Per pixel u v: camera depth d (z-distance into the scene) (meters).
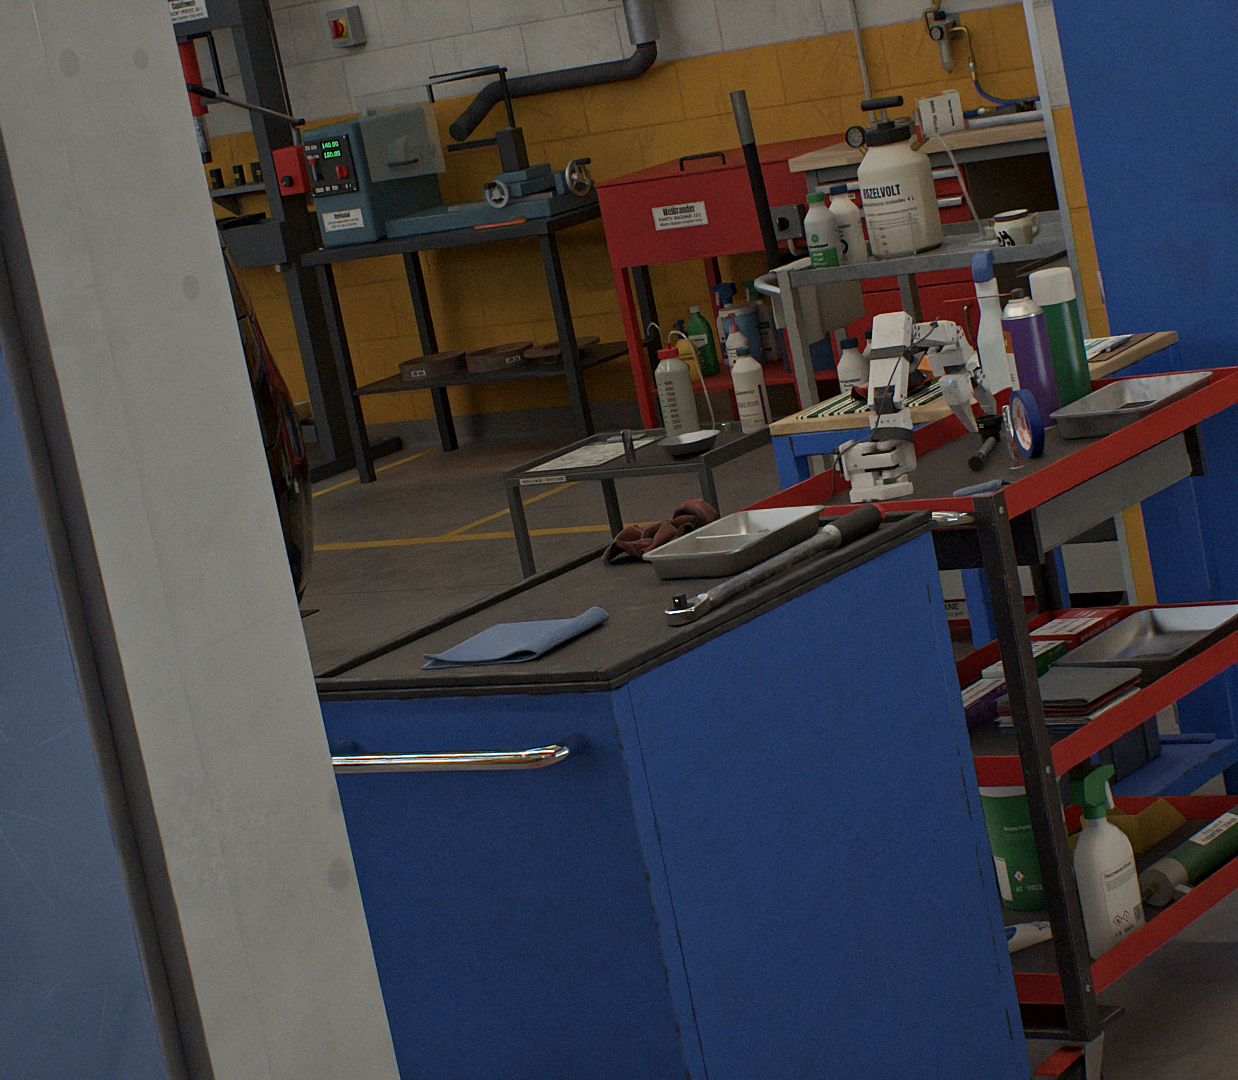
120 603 1.228
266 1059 1.273
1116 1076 5.185
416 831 4.323
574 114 12.163
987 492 4.950
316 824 1.318
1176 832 5.638
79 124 1.242
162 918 1.246
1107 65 6.408
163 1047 1.250
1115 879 5.072
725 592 4.362
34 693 1.152
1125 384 5.515
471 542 10.735
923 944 4.584
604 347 12.089
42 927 1.150
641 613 4.413
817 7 11.502
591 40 12.045
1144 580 7.151
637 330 11.512
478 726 4.223
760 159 11.095
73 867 1.161
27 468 1.153
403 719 4.289
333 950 1.322
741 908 4.274
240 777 1.288
